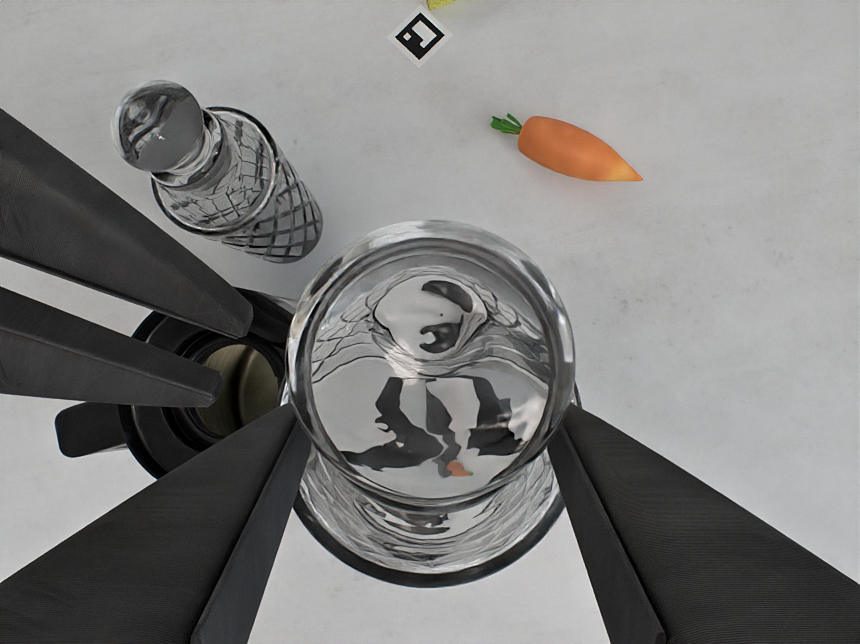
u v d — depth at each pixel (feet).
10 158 0.572
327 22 2.276
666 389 2.031
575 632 1.982
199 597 0.295
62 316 0.704
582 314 2.081
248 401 2.129
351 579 2.066
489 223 2.143
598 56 2.166
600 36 2.172
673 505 0.364
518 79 2.185
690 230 2.075
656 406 2.028
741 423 1.998
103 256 0.621
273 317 1.449
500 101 2.183
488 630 2.008
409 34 2.240
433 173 2.180
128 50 2.342
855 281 2.009
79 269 0.628
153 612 0.279
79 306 2.256
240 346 2.041
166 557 0.316
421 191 2.177
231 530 0.345
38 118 2.349
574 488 0.424
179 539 0.331
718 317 2.038
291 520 2.104
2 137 0.573
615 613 0.330
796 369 1.999
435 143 2.190
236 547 0.330
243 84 2.283
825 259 2.024
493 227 2.140
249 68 2.287
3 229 0.601
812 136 2.068
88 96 2.338
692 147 2.103
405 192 2.183
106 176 2.298
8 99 2.369
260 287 2.198
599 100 2.150
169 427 1.454
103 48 2.353
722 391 2.013
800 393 1.990
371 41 2.252
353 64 2.250
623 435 0.456
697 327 2.041
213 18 2.322
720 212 2.072
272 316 1.448
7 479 2.216
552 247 2.114
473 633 2.011
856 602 0.286
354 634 2.047
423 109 2.207
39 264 0.630
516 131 2.110
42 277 2.282
